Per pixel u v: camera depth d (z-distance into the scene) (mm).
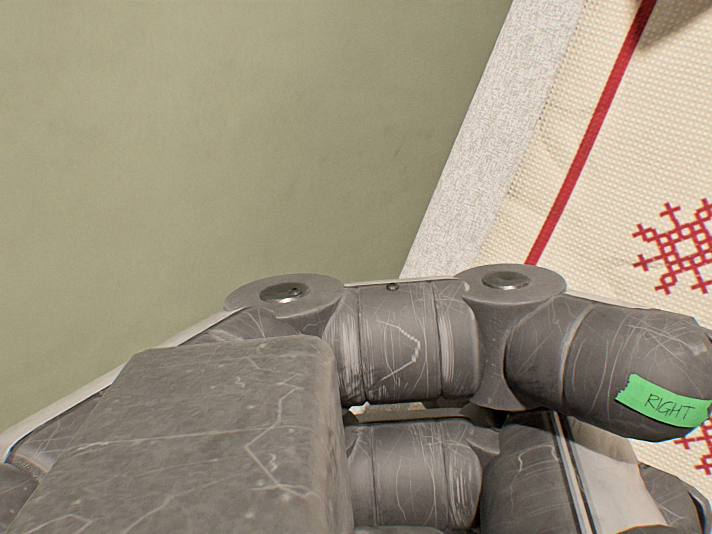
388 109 344
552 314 100
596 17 214
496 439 116
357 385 107
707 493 218
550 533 88
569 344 96
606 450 105
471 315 106
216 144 243
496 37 421
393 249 453
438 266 260
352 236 385
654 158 211
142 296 250
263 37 236
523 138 234
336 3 262
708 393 88
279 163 284
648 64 208
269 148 272
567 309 99
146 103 205
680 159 207
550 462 102
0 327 200
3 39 158
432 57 358
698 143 204
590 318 96
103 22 179
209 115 232
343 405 113
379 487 115
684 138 206
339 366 105
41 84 172
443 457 116
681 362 87
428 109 387
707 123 202
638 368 88
